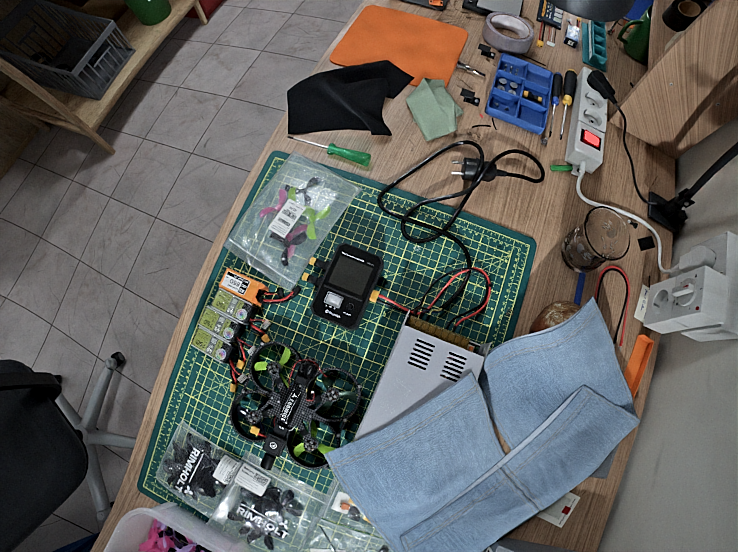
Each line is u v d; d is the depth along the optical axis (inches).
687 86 18.52
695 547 13.70
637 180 23.68
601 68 26.24
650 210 22.68
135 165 56.01
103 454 44.34
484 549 16.89
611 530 18.07
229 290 20.30
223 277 20.48
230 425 19.41
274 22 64.11
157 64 62.00
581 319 18.31
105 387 43.61
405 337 18.83
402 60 25.57
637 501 17.27
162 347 48.76
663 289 18.71
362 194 22.82
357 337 20.76
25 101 50.85
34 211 54.02
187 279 51.25
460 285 21.52
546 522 18.10
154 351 48.58
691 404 16.52
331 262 20.49
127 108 59.29
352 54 25.69
